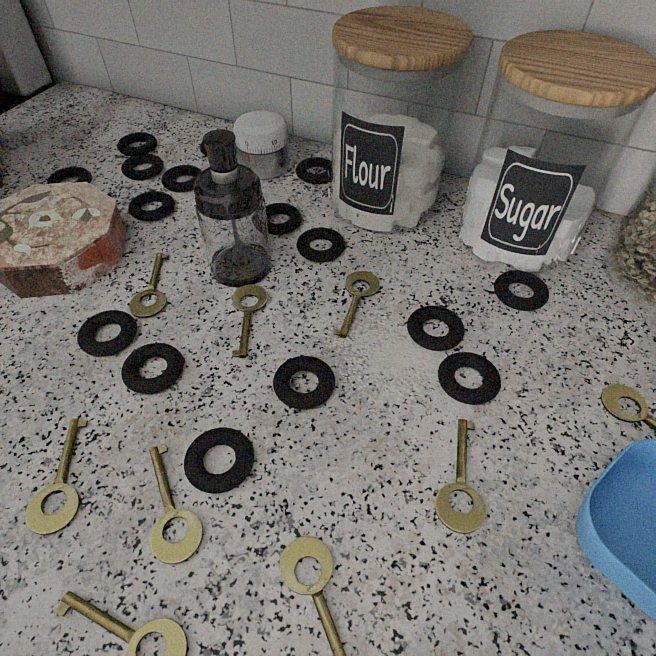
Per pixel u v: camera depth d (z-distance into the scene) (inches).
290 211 21.16
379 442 14.55
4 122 26.98
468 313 17.87
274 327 17.44
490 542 12.72
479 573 12.25
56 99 28.74
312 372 15.95
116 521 13.07
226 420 15.03
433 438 14.64
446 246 20.27
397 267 19.45
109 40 26.73
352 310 17.57
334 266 19.49
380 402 15.44
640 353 16.69
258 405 15.37
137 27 25.40
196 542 12.50
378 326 17.43
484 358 16.01
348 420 15.03
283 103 24.86
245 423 14.96
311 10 21.10
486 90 20.35
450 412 15.21
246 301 18.26
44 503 13.38
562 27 17.77
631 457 13.10
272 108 25.34
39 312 17.90
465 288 18.70
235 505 13.34
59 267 17.47
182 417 15.10
